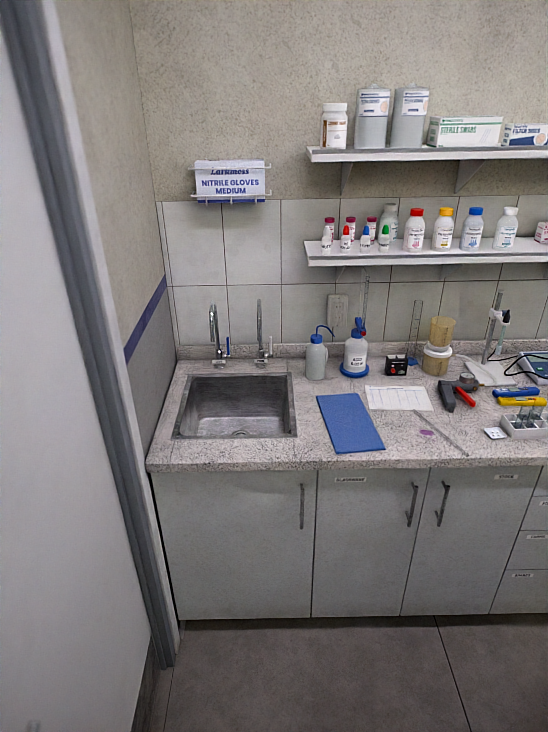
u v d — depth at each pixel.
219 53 1.373
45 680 0.857
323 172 1.540
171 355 1.796
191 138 1.486
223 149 1.503
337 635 1.821
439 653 1.758
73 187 0.909
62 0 0.881
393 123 1.380
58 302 0.938
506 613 1.778
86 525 1.059
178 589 1.684
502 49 1.376
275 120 1.462
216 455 1.377
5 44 0.763
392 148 1.303
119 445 1.201
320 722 1.572
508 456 1.354
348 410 1.549
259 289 1.742
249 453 1.382
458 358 1.847
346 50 1.372
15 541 0.766
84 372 1.063
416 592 1.707
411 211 1.463
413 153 1.310
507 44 1.370
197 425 1.793
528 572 1.656
